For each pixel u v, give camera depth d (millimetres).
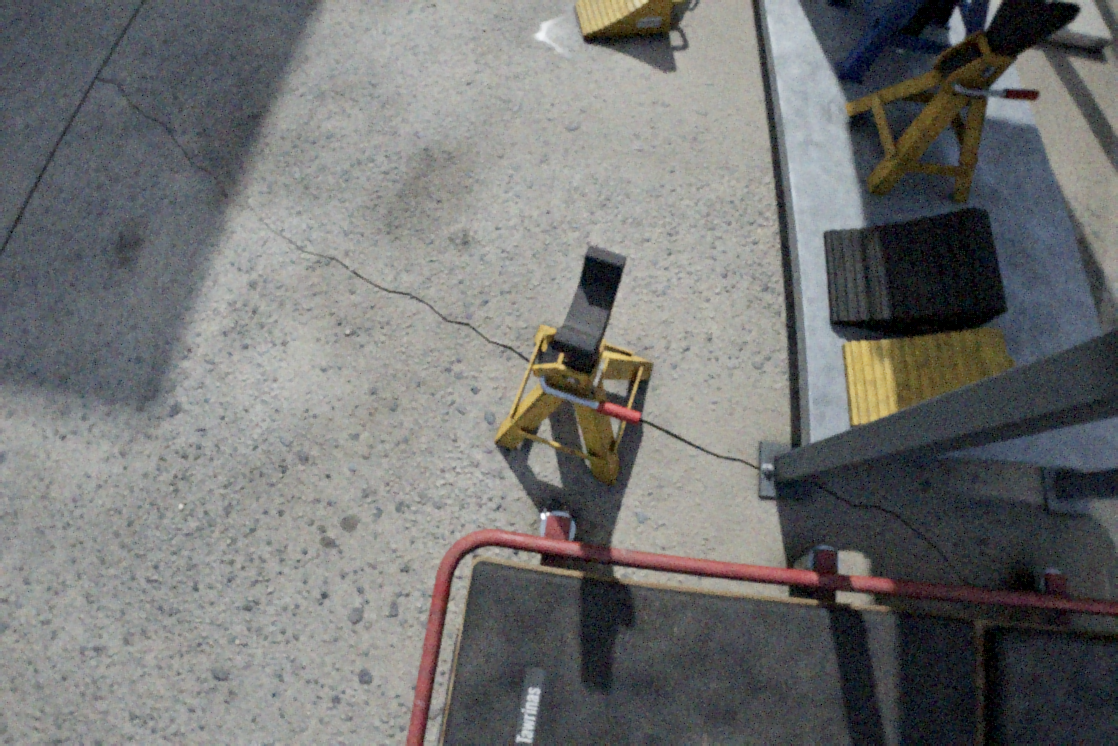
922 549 662
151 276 825
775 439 718
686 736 513
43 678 618
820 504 687
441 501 700
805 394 642
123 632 641
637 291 795
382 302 797
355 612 653
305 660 632
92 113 964
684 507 692
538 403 624
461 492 704
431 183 867
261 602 656
